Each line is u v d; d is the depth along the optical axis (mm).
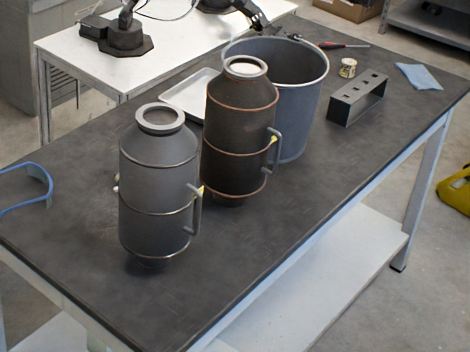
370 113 2276
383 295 2805
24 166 2007
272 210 1876
